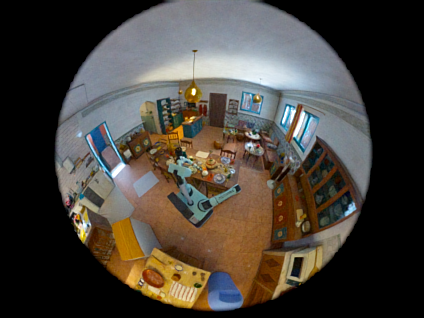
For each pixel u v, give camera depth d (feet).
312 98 3.307
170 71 5.247
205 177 5.787
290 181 4.887
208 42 1.549
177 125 17.230
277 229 3.678
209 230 4.776
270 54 1.528
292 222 2.756
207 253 3.285
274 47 0.955
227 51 2.277
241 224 5.112
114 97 4.272
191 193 3.788
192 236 4.281
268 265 1.400
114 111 5.095
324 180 1.885
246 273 1.581
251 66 3.738
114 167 7.663
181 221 5.106
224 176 5.833
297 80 2.628
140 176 7.684
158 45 1.075
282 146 9.463
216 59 3.461
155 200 6.052
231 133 12.439
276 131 11.959
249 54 2.163
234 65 4.266
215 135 15.420
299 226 2.172
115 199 4.540
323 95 1.647
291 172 6.477
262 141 12.876
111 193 4.775
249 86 11.469
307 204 3.017
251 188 7.713
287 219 3.337
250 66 3.788
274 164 8.272
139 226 2.864
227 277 1.308
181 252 2.872
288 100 7.858
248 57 2.519
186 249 3.369
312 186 2.941
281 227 3.413
